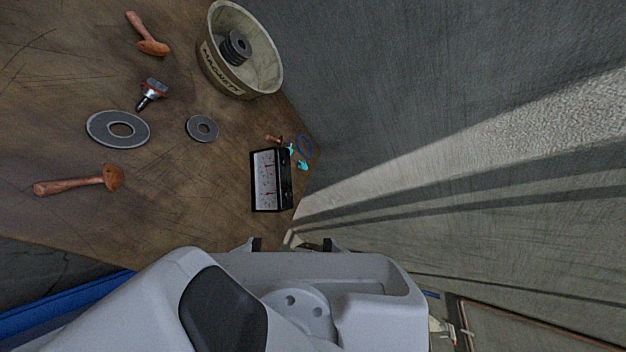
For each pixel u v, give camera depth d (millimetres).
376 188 776
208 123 350
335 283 136
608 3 293
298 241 1731
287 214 504
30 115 216
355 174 755
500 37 340
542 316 1115
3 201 199
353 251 1496
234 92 384
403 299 113
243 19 388
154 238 275
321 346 69
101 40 266
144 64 297
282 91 565
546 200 553
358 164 703
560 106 387
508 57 355
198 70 363
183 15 359
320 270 145
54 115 226
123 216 254
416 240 992
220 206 356
